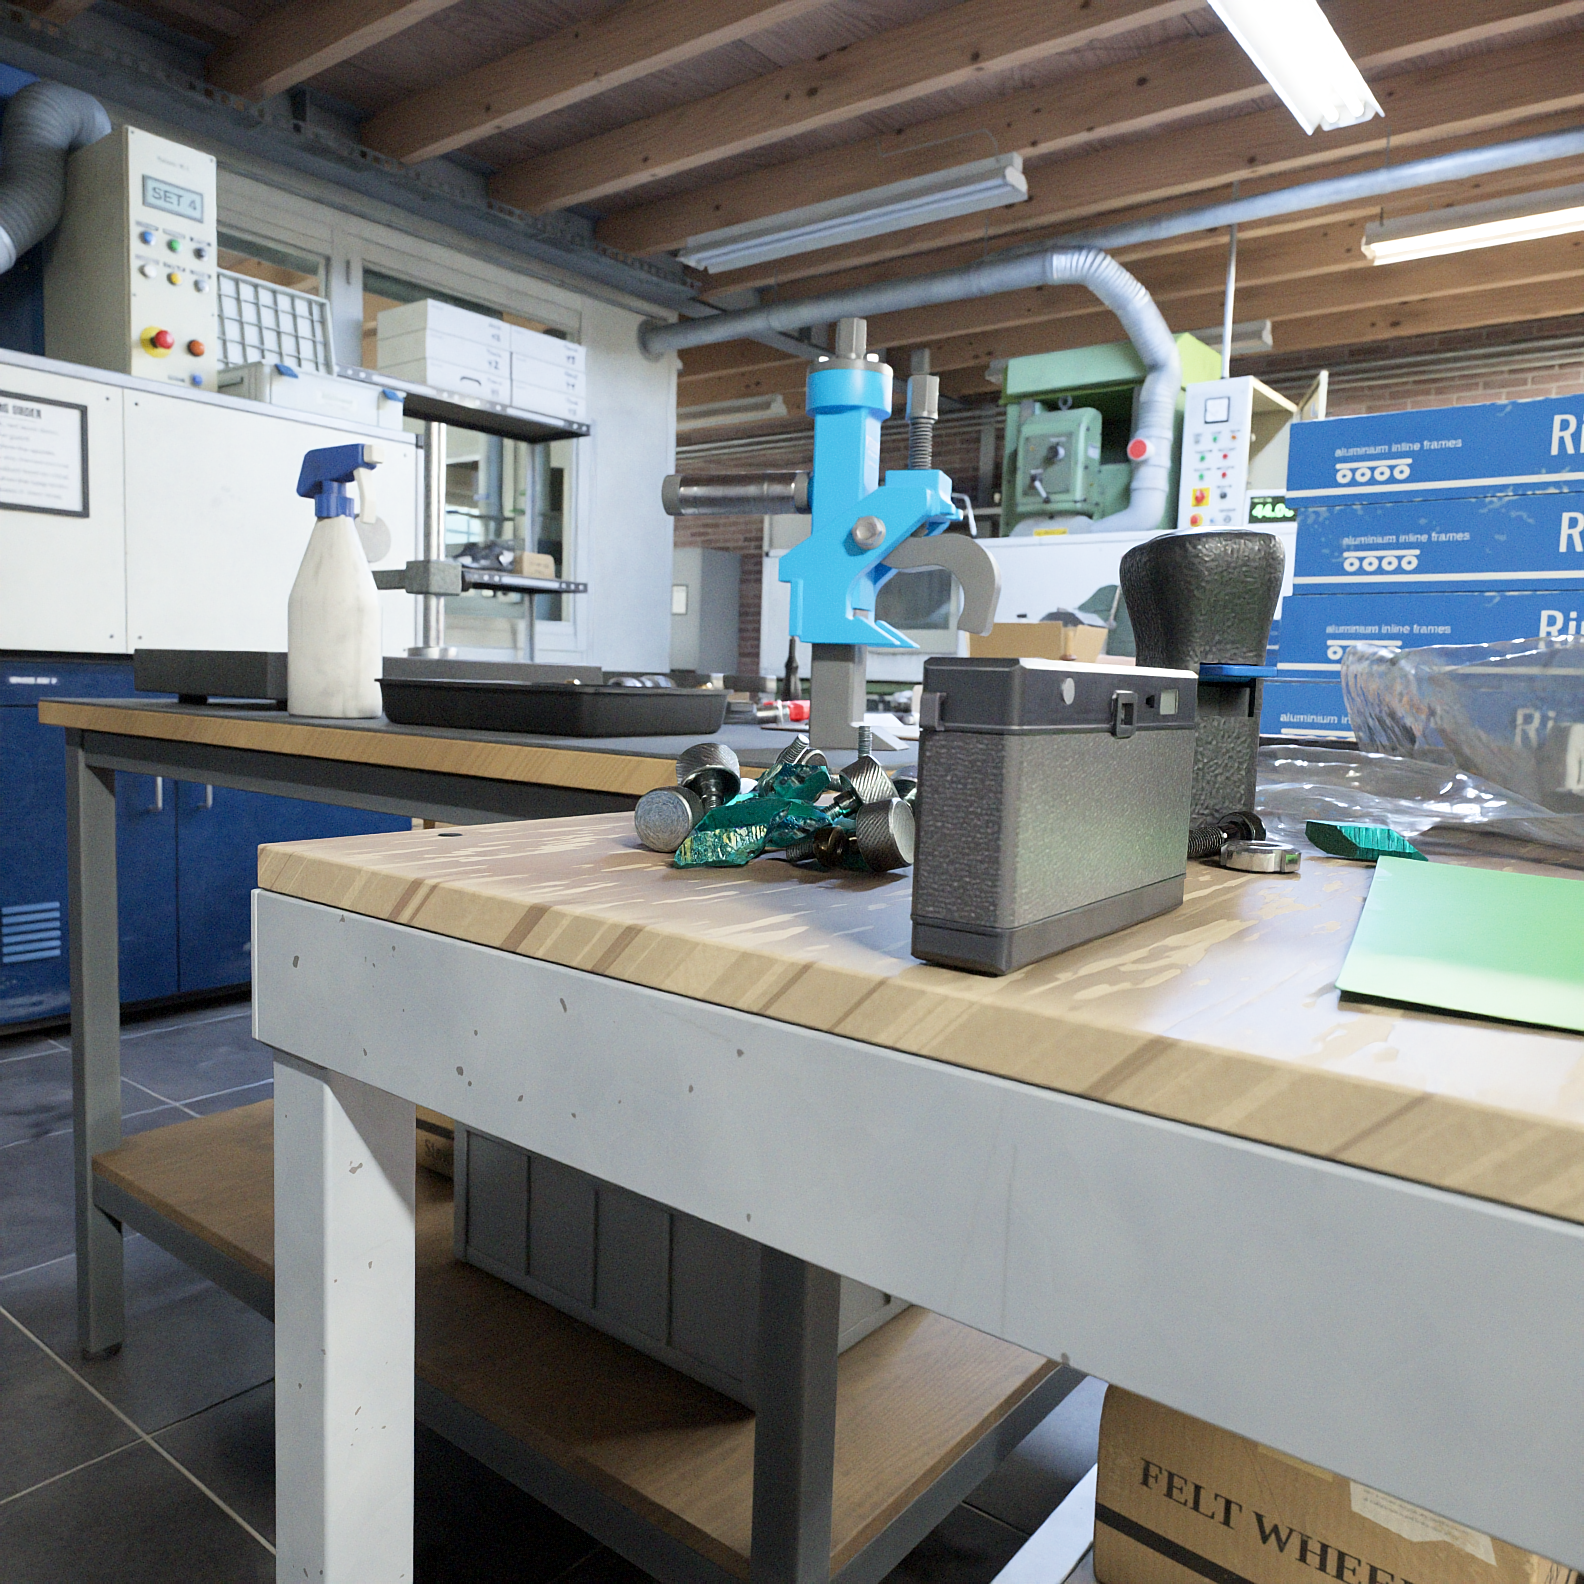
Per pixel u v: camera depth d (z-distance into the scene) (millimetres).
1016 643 2854
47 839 2632
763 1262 798
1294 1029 225
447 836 444
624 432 6064
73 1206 1901
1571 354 6041
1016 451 5407
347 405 3129
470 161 4981
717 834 386
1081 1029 228
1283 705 960
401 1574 437
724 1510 876
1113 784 291
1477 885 399
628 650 6208
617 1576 1161
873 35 3929
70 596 2596
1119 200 4698
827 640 906
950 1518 1257
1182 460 5123
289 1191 415
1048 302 6169
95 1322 1478
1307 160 4292
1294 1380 205
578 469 5841
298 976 396
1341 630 1054
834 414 909
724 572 9283
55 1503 1235
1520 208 4391
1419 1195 192
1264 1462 820
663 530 6332
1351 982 252
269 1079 2510
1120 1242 224
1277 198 4243
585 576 5924
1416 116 4042
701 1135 288
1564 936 317
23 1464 1292
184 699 1427
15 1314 1585
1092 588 4673
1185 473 4884
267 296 3315
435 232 5138
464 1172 1210
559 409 5140
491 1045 336
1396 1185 194
